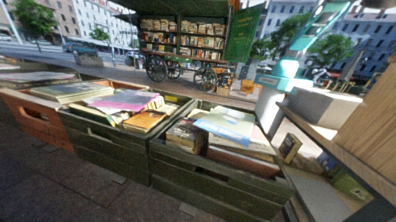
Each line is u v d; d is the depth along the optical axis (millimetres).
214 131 384
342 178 564
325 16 502
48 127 547
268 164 299
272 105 879
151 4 2693
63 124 477
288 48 736
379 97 255
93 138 451
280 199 296
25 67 1105
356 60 5112
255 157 339
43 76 756
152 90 955
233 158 320
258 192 309
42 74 799
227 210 379
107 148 449
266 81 849
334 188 588
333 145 319
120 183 824
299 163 712
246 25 2911
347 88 1928
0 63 982
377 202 235
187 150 396
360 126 277
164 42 3719
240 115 546
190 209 731
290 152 667
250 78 10247
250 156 312
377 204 234
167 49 4070
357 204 525
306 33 608
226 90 3726
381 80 259
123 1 2752
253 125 477
